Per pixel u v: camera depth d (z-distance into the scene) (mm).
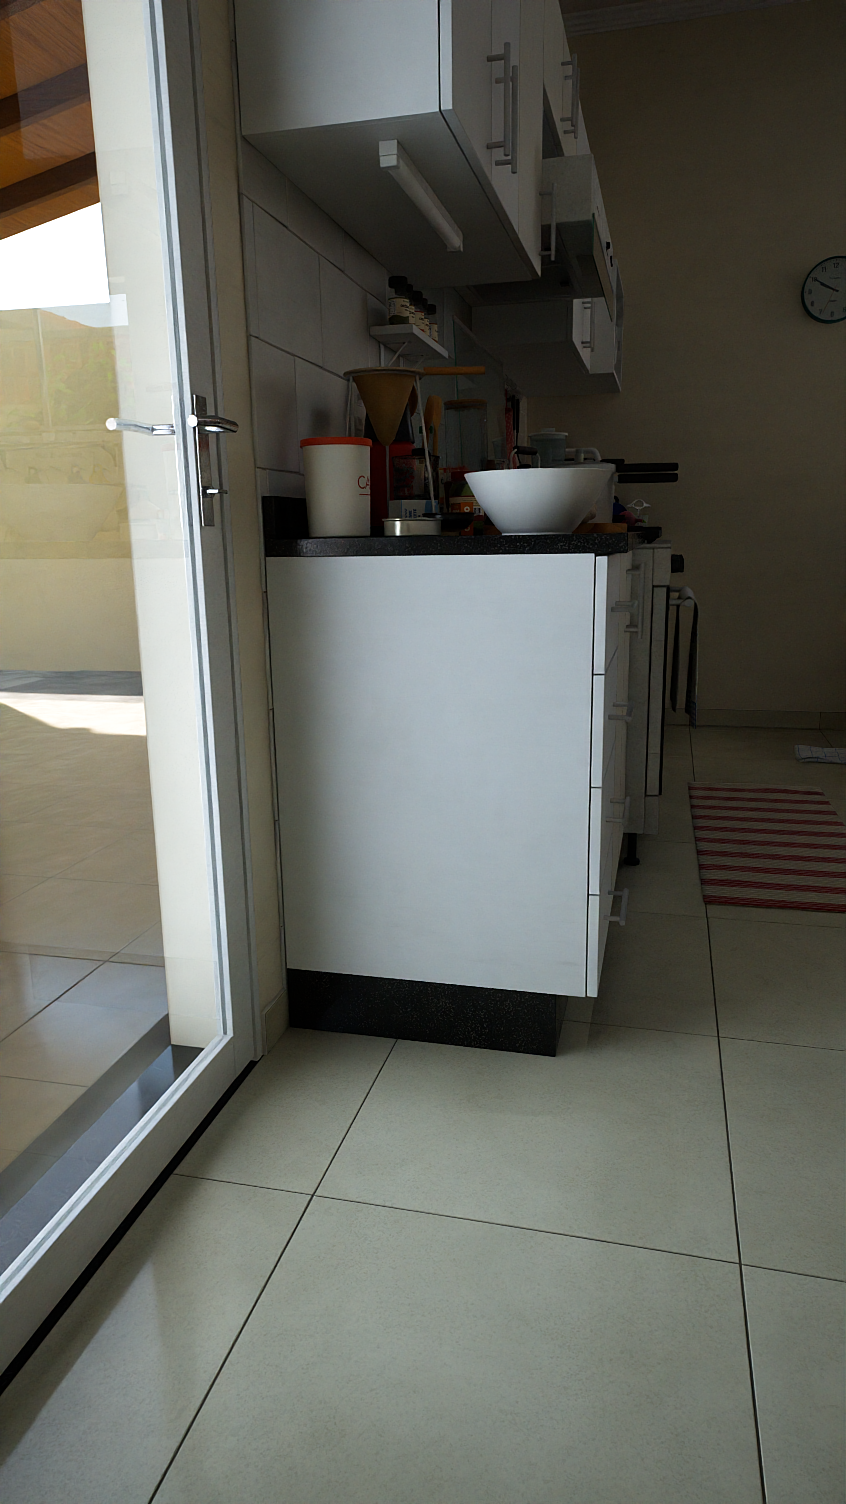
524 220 2084
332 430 1934
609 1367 1077
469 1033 1730
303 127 1467
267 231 1599
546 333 3128
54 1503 942
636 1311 1151
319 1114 1546
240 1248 1262
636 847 2670
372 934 1734
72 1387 1066
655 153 4092
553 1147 1454
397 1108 1558
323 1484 953
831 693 4382
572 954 1650
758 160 4009
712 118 4016
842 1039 1749
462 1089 1607
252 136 1496
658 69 4026
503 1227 1290
